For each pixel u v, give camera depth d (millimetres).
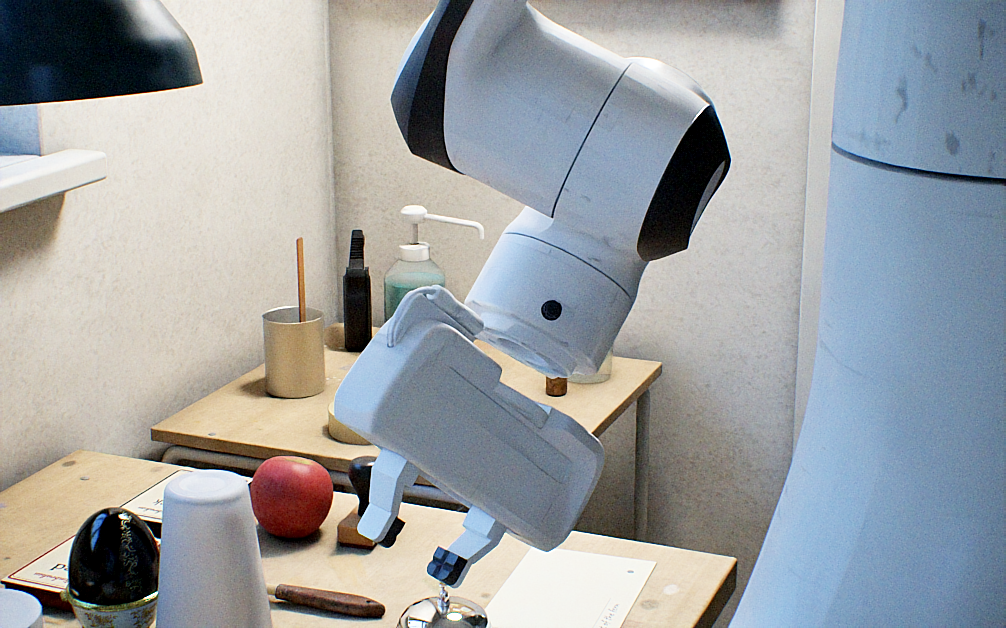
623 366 1884
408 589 1292
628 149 847
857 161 463
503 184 883
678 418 1940
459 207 1977
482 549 963
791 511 492
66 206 1554
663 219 859
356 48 1973
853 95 462
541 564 1333
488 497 943
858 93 459
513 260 937
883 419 463
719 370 1904
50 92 823
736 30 1790
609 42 1849
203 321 1799
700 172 858
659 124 850
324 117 2003
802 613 467
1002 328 440
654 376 1873
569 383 1827
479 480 933
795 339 1858
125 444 1686
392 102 892
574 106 851
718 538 1962
